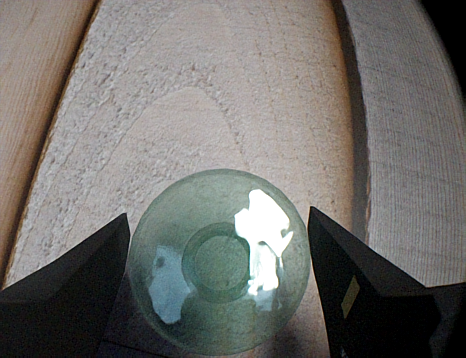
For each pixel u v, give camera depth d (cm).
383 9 17.0
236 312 16.4
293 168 17.3
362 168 15.7
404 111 15.1
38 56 26.4
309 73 18.3
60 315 8.7
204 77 20.8
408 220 13.7
